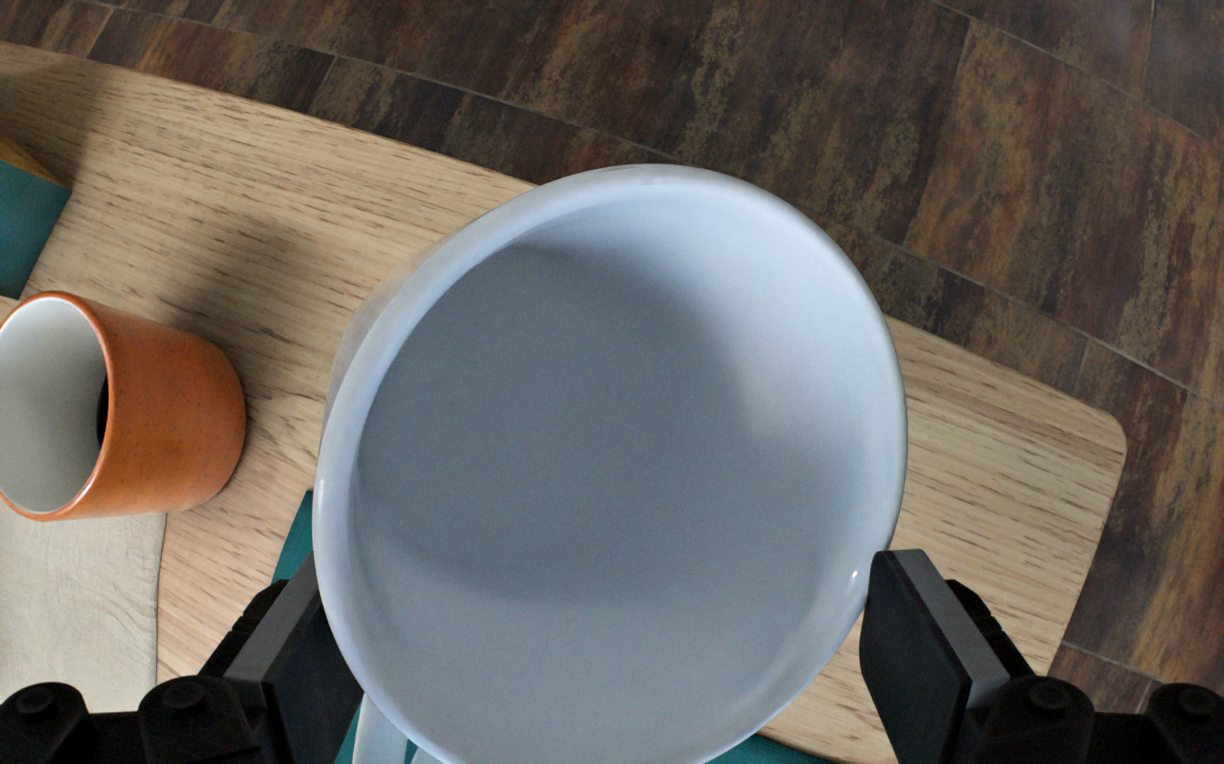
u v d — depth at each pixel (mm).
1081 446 286
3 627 343
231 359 339
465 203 330
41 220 353
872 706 289
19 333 260
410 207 333
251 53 1205
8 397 266
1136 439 960
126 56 1253
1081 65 1015
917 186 1036
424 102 1147
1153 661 924
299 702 90
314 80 1179
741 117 1079
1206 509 932
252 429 334
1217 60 979
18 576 347
